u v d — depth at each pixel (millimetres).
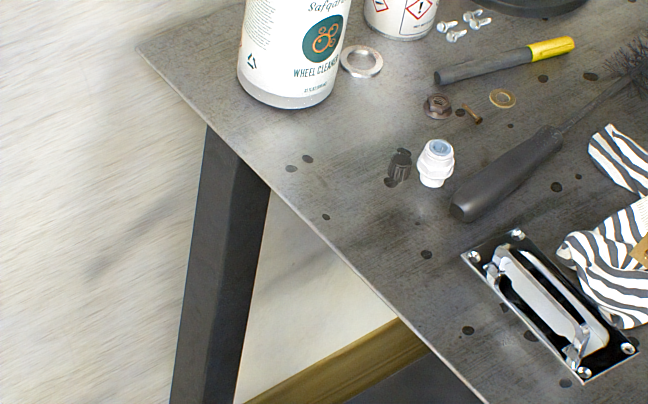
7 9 1554
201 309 1851
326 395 2451
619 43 1744
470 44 1712
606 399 1453
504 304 1504
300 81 1592
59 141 1716
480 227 1558
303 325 2274
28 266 1812
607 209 1594
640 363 1483
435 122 1635
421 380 2294
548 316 1499
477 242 1546
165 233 1936
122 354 2036
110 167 1796
